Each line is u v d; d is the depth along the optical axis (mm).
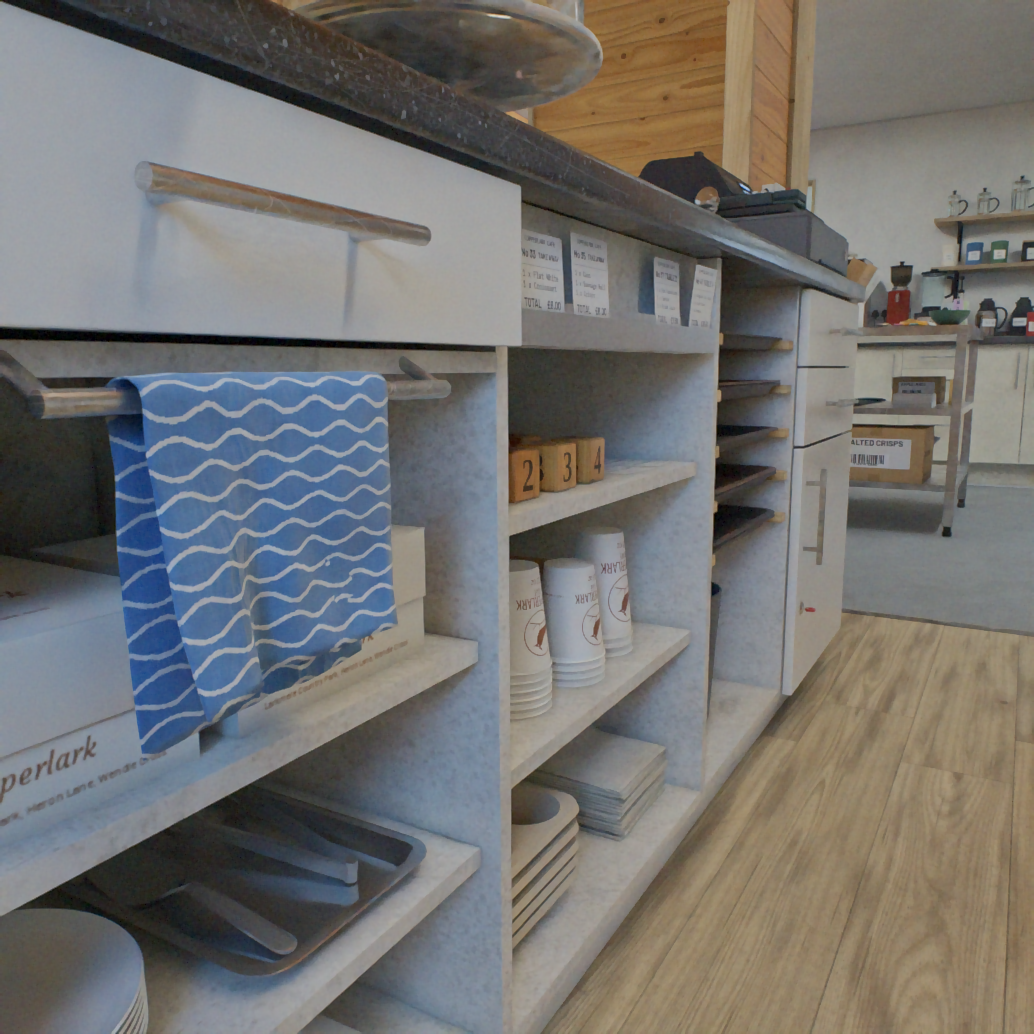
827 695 1960
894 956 1091
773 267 1287
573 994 1028
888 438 3868
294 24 442
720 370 1638
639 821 1189
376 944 649
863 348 5560
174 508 380
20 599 487
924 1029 970
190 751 514
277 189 454
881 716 1840
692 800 1246
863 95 5273
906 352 5439
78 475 957
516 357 1318
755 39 2030
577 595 1011
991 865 1288
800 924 1154
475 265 619
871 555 3416
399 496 760
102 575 543
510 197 653
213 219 421
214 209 421
